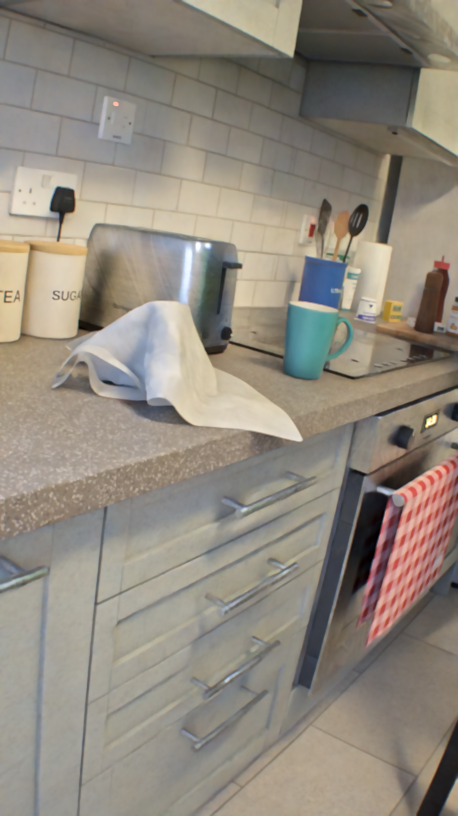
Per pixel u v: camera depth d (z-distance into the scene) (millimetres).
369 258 2202
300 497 1109
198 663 1007
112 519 735
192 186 1576
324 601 1304
